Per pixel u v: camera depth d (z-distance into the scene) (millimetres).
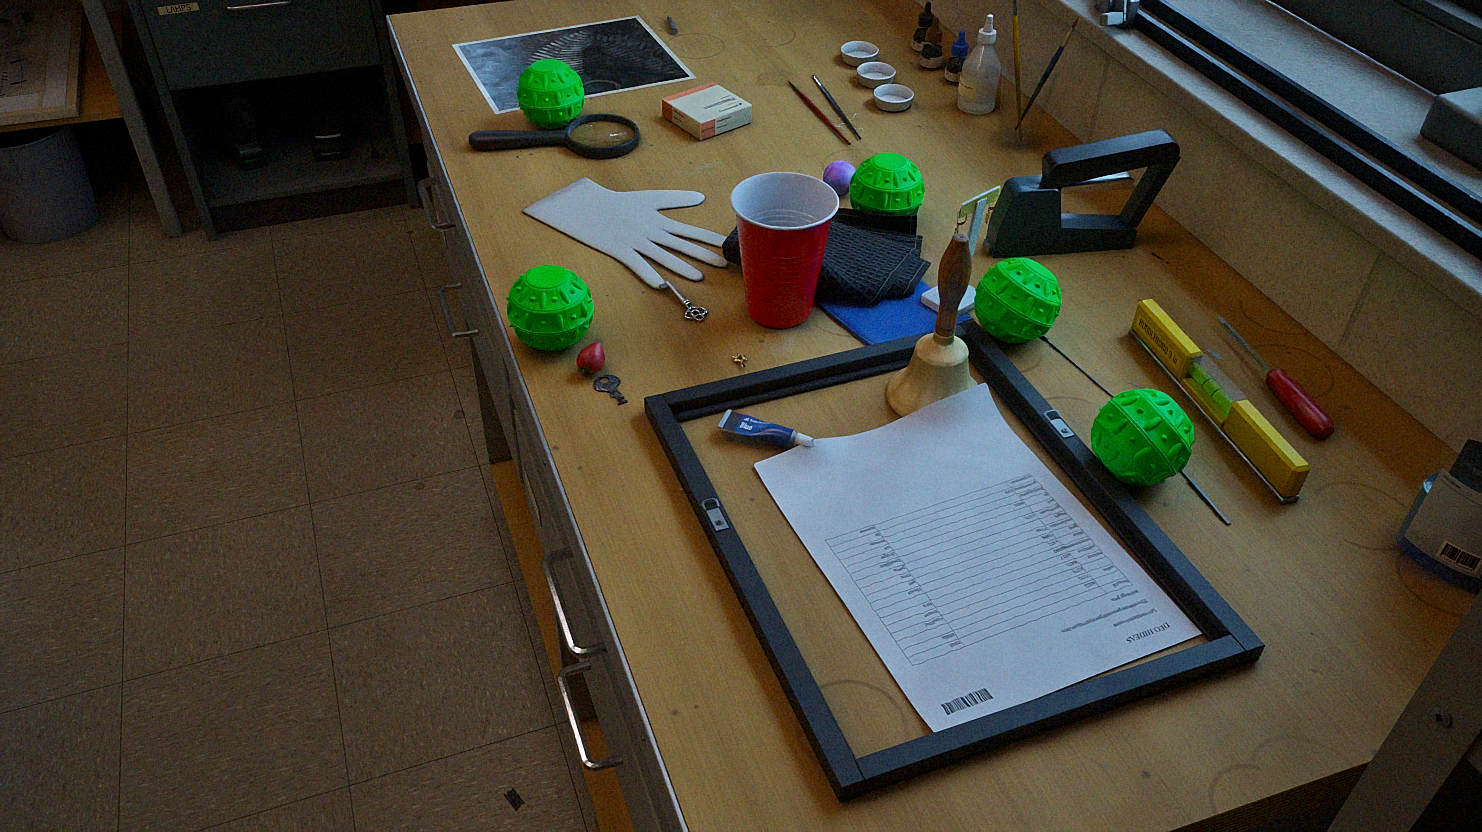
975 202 1057
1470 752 556
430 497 2201
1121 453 913
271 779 1763
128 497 2190
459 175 1301
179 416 2357
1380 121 1122
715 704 792
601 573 876
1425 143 1091
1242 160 1148
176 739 1812
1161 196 1270
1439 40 1147
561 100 1342
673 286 1137
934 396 996
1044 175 1163
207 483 2219
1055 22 1381
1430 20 1153
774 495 938
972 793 746
